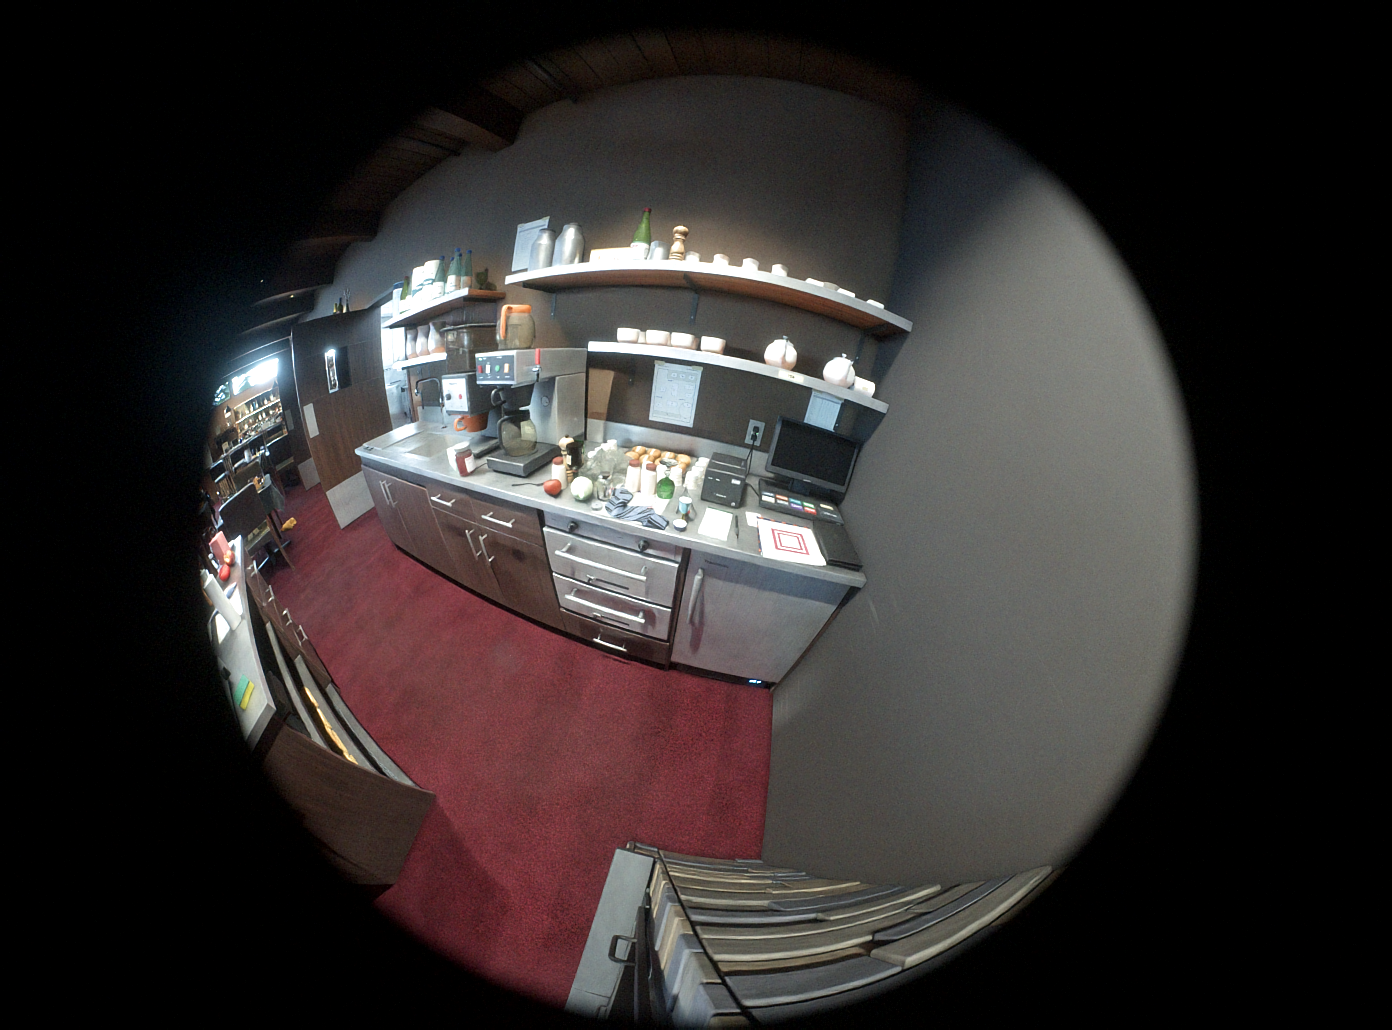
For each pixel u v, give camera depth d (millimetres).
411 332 945
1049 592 202
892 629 594
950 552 457
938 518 516
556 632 1390
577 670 1239
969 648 337
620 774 871
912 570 579
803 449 1044
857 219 609
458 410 907
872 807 364
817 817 511
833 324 905
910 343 664
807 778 671
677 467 1148
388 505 1167
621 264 704
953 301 419
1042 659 181
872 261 705
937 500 529
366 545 1385
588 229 790
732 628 1048
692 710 1184
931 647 438
